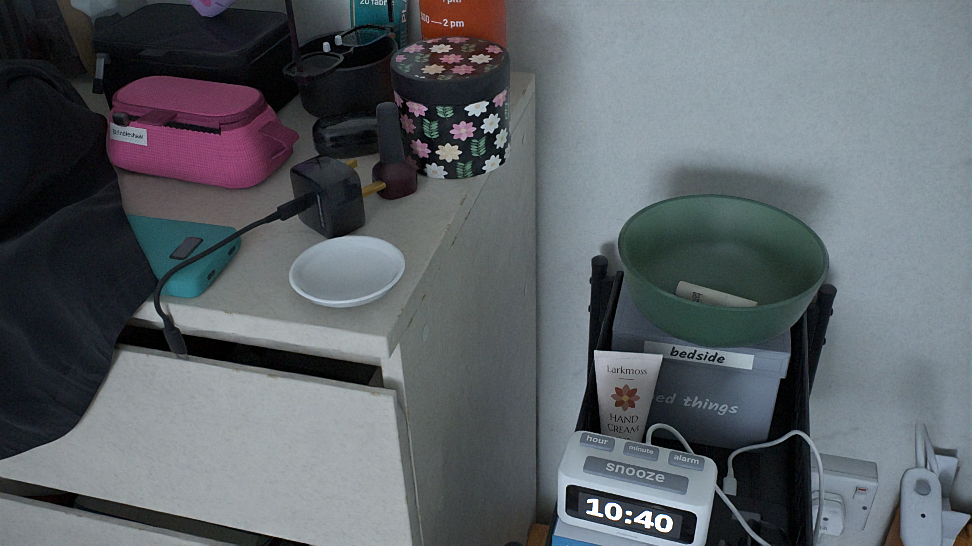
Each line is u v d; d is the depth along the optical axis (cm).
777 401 85.3
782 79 80.4
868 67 77.7
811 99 80.7
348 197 59.9
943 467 98.2
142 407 63.3
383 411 56.5
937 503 75.3
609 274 98.0
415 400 59.9
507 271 83.0
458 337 68.8
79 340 59.9
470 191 66.6
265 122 67.1
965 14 73.2
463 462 75.8
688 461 60.1
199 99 66.8
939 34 74.6
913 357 93.7
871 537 110.4
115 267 56.5
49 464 71.1
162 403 62.4
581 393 109.5
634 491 58.8
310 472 62.4
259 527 68.2
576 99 86.9
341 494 62.9
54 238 58.5
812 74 79.4
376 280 56.5
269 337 55.4
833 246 88.7
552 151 91.0
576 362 106.8
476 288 72.3
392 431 57.4
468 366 73.1
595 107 86.9
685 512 58.0
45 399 64.0
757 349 72.8
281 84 78.1
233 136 64.9
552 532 65.0
